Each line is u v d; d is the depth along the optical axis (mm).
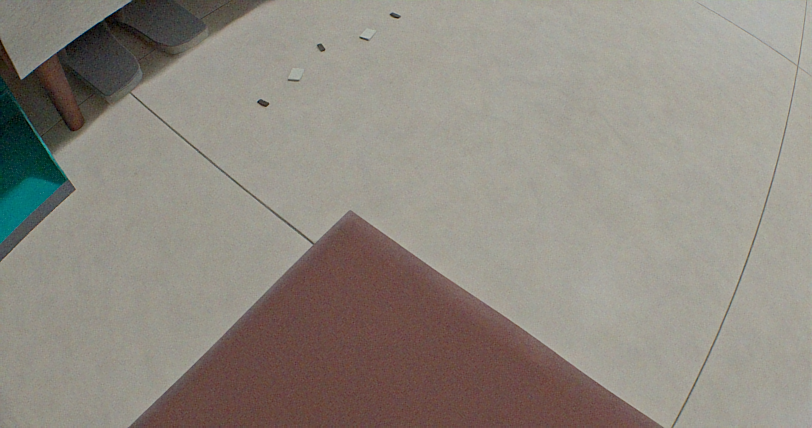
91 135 594
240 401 427
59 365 429
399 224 540
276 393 434
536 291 504
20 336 439
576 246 534
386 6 749
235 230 527
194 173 565
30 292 469
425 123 618
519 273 514
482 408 435
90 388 421
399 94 643
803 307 497
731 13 834
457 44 704
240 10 740
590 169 592
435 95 645
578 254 529
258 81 650
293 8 742
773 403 435
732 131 647
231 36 703
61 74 530
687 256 532
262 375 442
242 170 570
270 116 616
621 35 746
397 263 511
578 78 679
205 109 621
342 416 427
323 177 569
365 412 430
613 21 766
